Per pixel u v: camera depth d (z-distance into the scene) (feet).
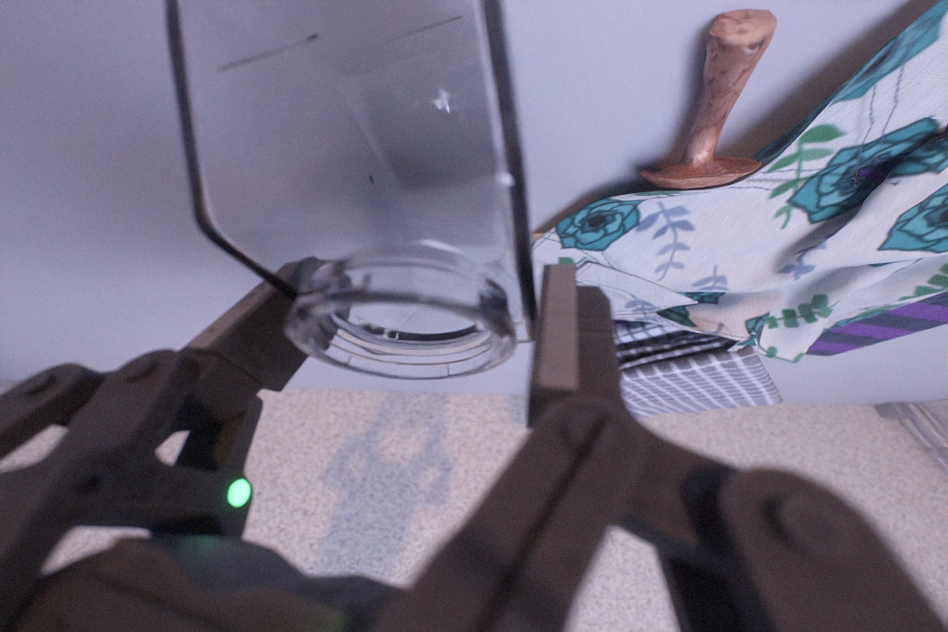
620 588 1.191
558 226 0.505
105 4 0.293
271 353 0.229
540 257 0.575
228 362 0.202
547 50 0.323
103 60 0.333
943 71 0.323
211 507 0.171
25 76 0.346
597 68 0.336
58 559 1.095
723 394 0.819
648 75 0.342
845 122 0.370
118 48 0.323
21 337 0.998
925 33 0.291
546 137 0.404
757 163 0.357
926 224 0.476
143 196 0.493
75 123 0.392
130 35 0.314
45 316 0.866
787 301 0.697
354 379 1.397
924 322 0.843
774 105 0.368
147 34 0.313
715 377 0.716
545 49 0.322
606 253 0.565
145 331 0.951
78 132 0.402
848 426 1.710
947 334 0.935
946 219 0.466
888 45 0.285
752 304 0.655
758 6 0.292
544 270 0.202
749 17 0.284
